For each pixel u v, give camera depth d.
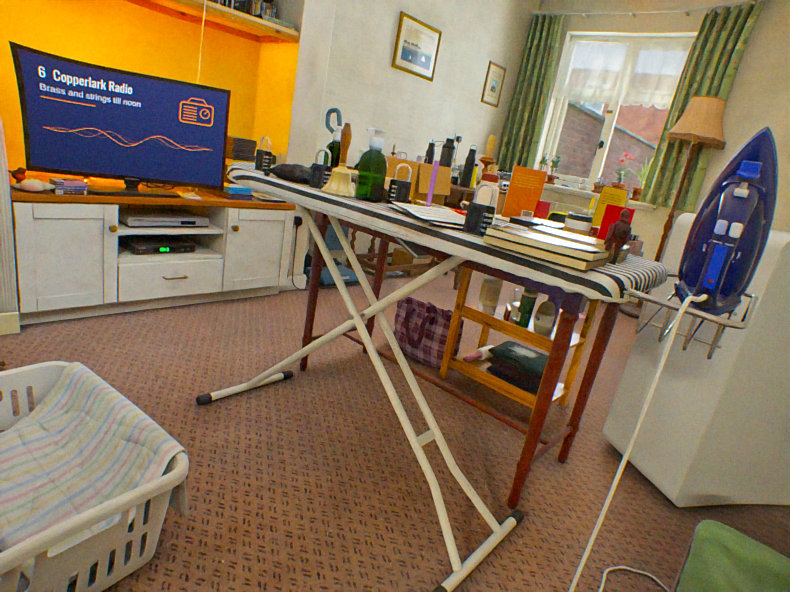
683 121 3.341
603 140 4.340
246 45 2.569
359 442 1.530
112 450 1.032
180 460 0.955
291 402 1.685
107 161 1.925
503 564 1.155
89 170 1.905
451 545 1.101
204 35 2.392
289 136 2.548
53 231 1.790
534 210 1.932
